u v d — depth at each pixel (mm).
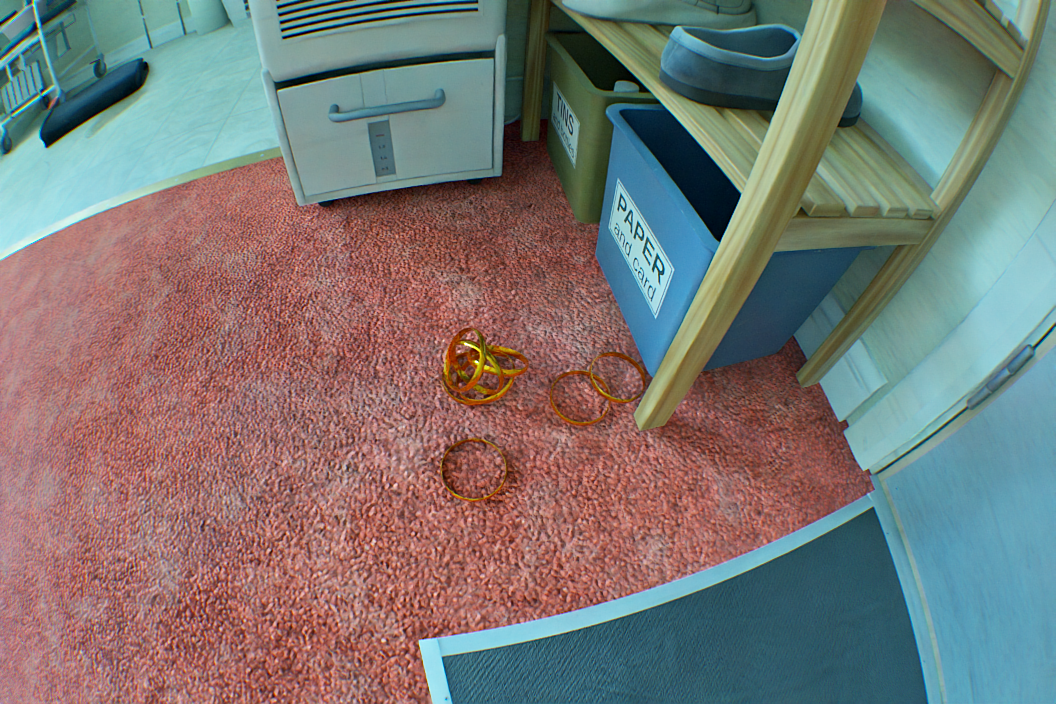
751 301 430
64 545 340
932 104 295
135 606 328
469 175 684
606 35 406
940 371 349
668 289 450
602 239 602
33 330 514
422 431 489
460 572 407
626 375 543
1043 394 223
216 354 523
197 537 391
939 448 362
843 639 355
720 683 342
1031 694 129
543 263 637
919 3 132
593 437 496
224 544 392
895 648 337
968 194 287
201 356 519
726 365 551
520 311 587
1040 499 215
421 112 571
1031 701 123
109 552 355
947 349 337
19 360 476
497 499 452
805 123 200
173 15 1417
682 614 385
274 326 553
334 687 328
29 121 1182
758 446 496
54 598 294
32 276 589
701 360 395
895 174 311
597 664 357
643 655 362
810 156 220
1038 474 222
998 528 266
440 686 338
